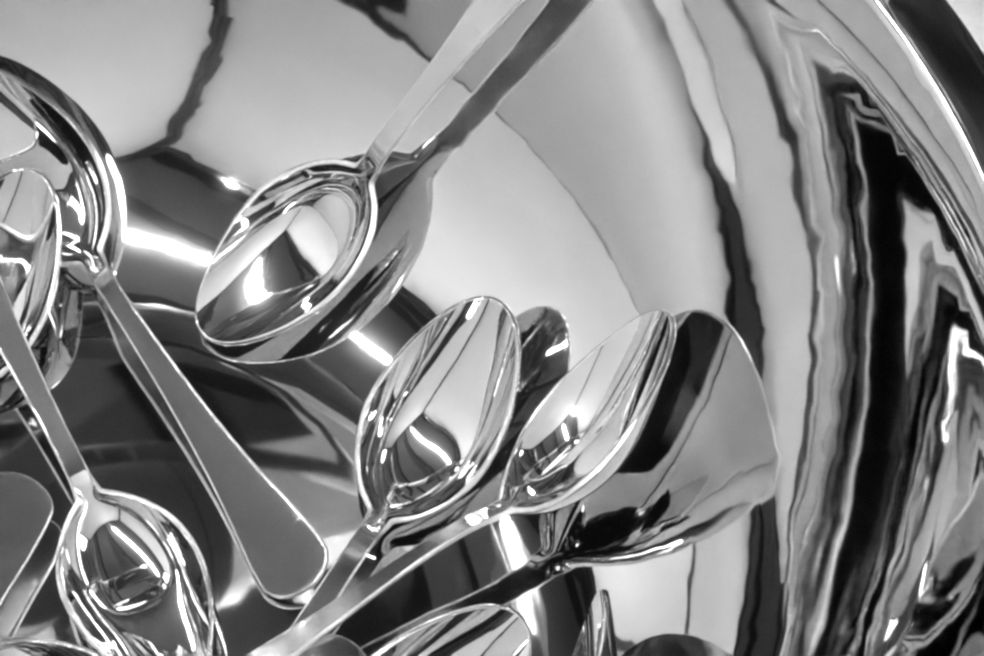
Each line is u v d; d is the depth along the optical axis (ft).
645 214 1.710
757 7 1.592
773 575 1.597
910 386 1.512
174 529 1.702
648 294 1.713
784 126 1.604
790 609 1.574
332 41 1.799
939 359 1.484
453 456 1.747
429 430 1.754
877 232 1.542
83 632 1.655
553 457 1.710
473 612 1.630
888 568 1.500
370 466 1.740
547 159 1.753
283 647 1.637
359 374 1.793
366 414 1.736
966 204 1.455
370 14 1.783
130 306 1.774
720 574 1.632
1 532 1.694
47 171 1.826
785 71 1.591
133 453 1.765
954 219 1.466
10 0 1.806
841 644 1.519
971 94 1.473
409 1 1.767
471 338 1.740
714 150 1.659
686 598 1.644
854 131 1.548
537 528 1.721
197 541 1.731
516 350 1.722
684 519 1.666
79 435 1.772
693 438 1.677
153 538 1.717
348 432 1.775
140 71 1.828
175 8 1.812
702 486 1.664
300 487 1.754
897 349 1.527
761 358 1.640
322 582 1.690
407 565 1.652
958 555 1.428
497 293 1.777
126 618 1.687
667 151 1.689
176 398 1.752
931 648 1.426
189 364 1.802
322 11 1.793
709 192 1.669
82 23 1.817
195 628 1.658
